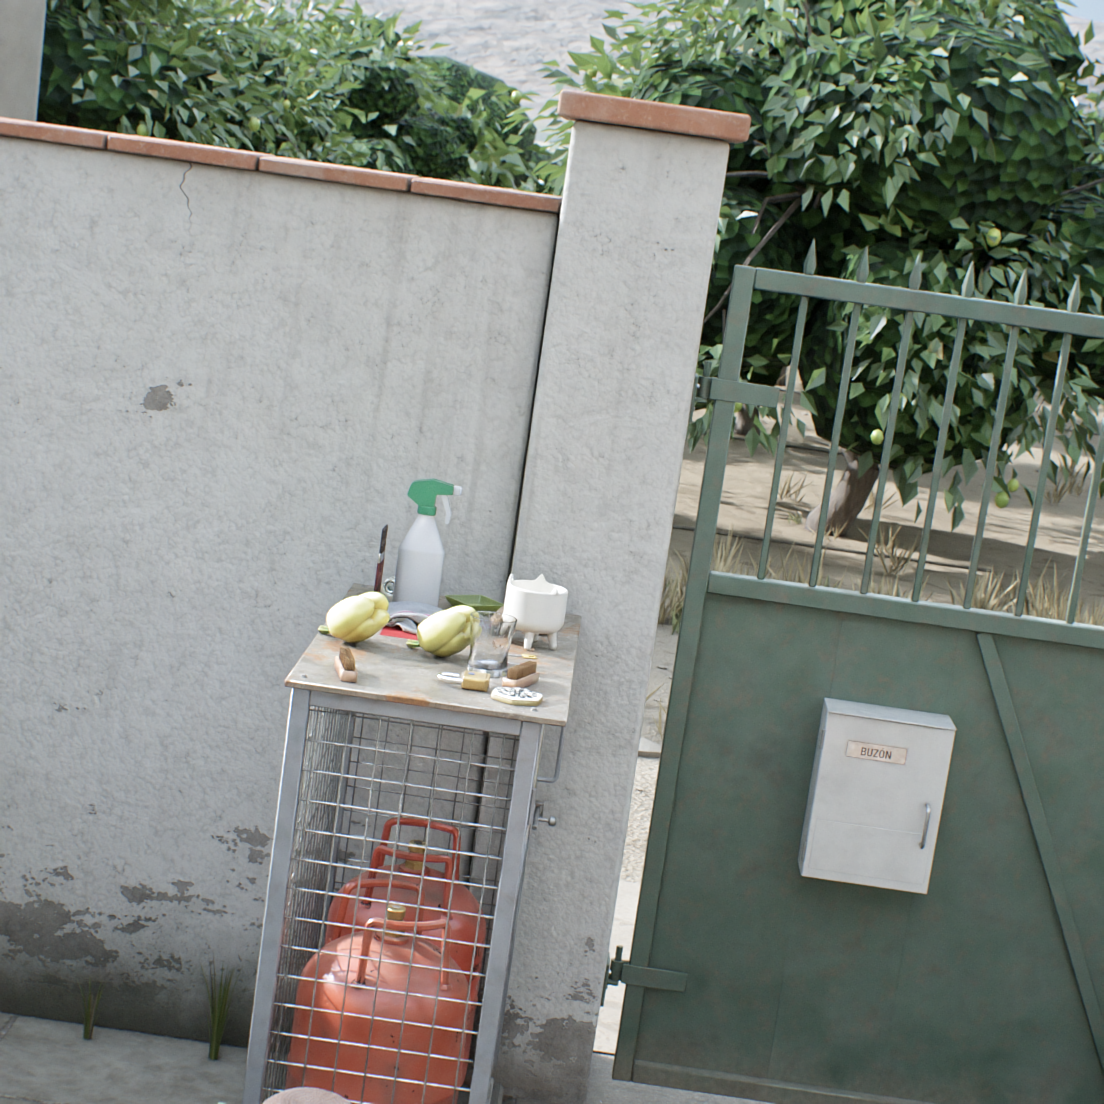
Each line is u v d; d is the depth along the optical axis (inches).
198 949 183.64
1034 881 180.31
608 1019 201.78
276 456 176.32
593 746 177.21
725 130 167.36
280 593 178.11
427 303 173.85
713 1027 183.55
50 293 174.73
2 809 182.20
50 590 178.90
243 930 183.13
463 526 176.76
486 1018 146.10
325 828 171.81
